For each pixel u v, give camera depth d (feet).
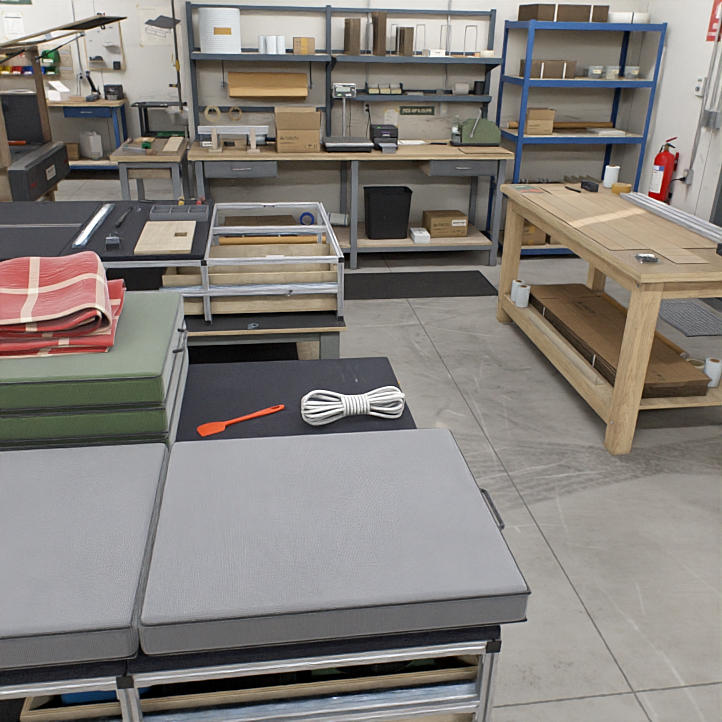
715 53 16.536
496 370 13.586
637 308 10.009
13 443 5.171
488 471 10.472
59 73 29.189
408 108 19.966
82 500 4.564
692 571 8.606
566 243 12.222
